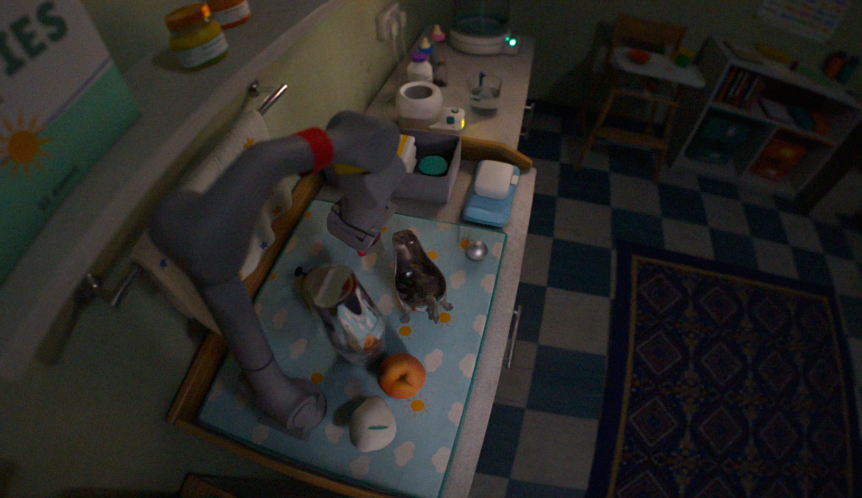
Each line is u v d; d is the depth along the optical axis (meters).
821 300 1.590
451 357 0.681
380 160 0.451
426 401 0.634
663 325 1.604
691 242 1.881
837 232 1.868
